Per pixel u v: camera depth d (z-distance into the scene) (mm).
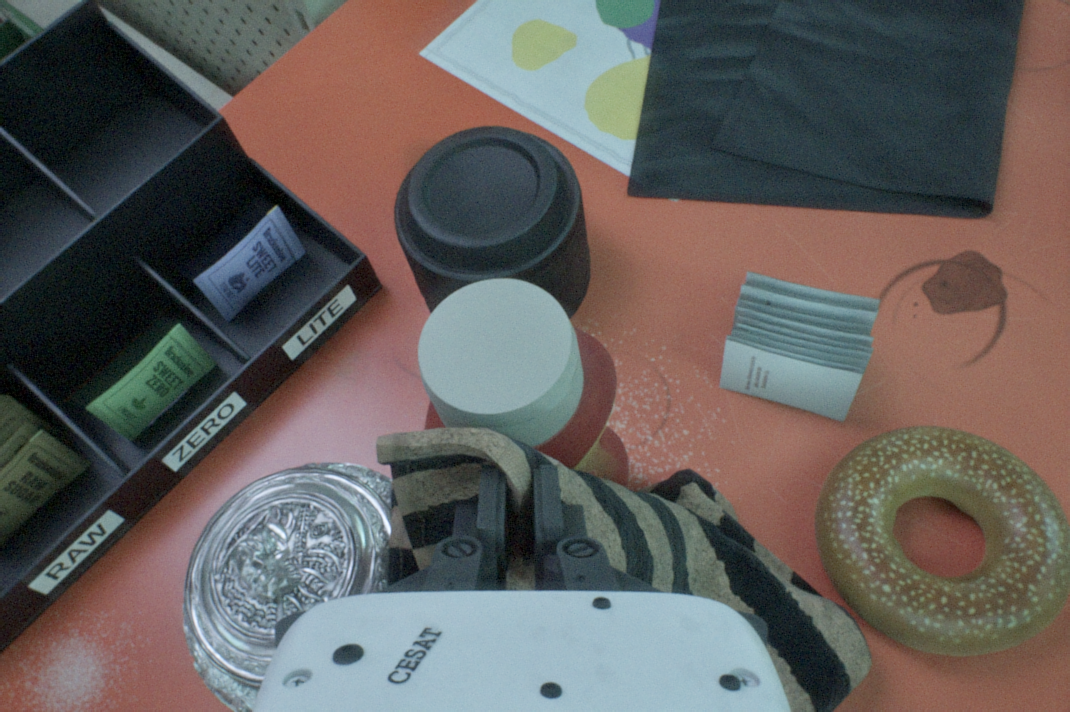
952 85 536
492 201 454
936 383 457
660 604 192
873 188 515
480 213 451
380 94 609
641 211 533
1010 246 487
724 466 453
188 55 1048
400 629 182
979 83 526
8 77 494
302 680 170
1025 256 483
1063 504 421
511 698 159
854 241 502
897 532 426
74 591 473
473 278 445
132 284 514
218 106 986
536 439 301
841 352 426
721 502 435
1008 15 542
